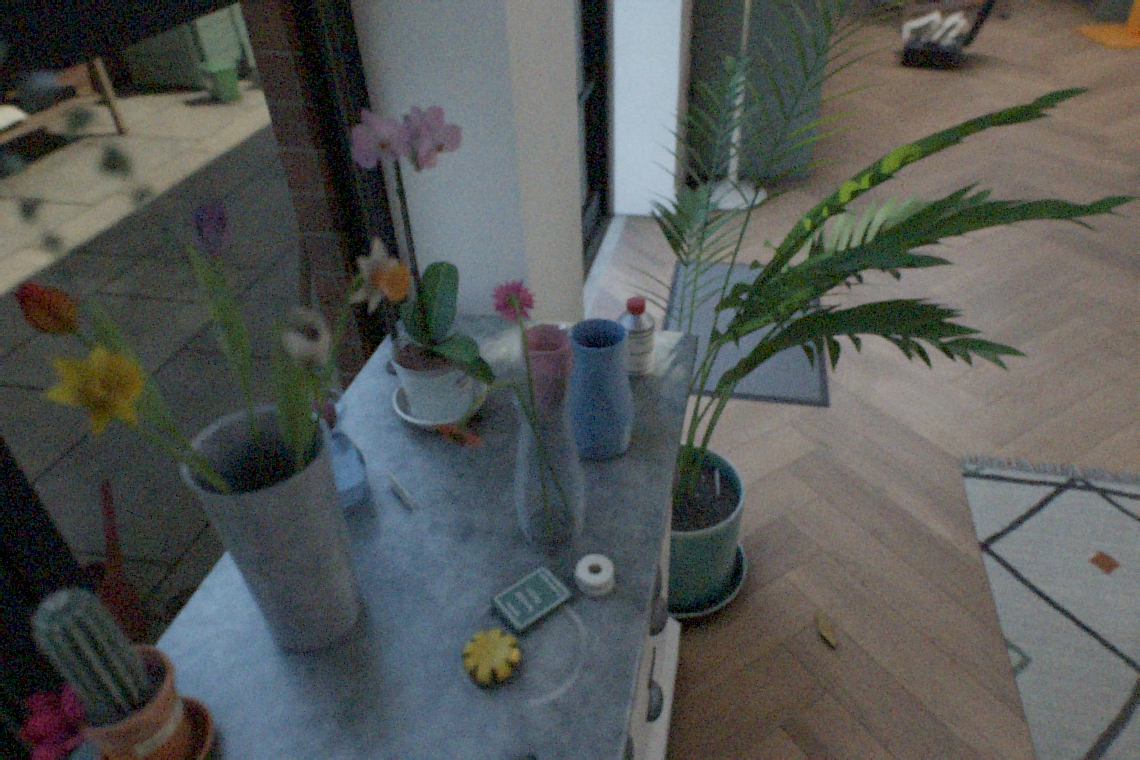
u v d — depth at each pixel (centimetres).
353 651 81.8
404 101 122.2
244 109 510.3
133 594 188.3
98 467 239.4
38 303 62.3
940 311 115.8
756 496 218.8
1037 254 320.3
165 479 234.0
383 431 109.8
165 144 462.6
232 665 81.1
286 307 310.3
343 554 79.3
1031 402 246.7
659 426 108.3
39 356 288.9
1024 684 171.3
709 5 354.5
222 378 273.7
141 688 67.6
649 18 315.7
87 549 213.3
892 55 549.4
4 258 353.3
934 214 120.1
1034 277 306.2
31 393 270.9
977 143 416.2
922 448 231.8
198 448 73.4
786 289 124.2
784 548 203.7
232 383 271.2
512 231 131.2
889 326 116.5
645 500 97.2
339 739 74.3
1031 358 264.8
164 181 417.8
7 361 287.0
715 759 160.9
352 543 93.5
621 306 301.4
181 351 288.2
